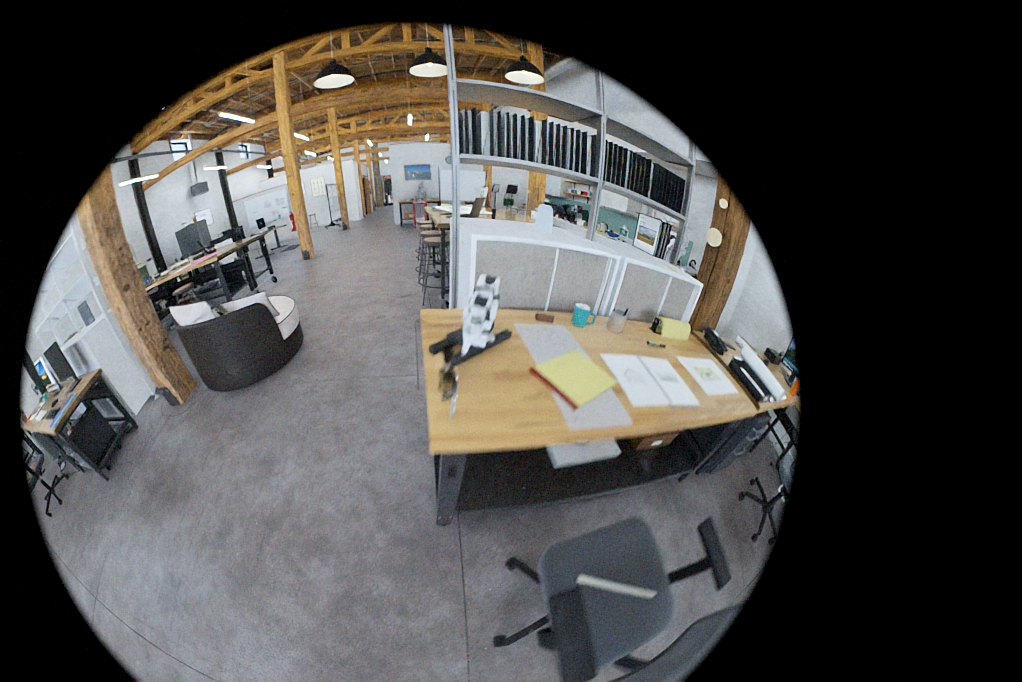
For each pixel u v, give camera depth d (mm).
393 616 940
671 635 576
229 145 5080
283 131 2974
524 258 1053
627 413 692
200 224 4667
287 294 3616
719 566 330
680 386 747
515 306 1239
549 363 868
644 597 495
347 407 1844
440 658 793
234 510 1301
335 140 5665
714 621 232
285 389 2026
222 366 1864
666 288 1024
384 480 1437
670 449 1177
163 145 2776
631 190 914
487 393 788
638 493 1205
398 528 1242
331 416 1793
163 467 1499
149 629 675
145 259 4011
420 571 1085
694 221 1624
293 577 1058
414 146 6011
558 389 773
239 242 3217
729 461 1011
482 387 807
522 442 677
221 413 1878
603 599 535
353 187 9159
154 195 3466
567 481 1149
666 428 659
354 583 1051
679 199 815
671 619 401
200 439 1690
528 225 1335
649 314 1176
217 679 604
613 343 977
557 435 662
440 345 923
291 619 908
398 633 884
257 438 1682
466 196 5770
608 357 897
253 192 8110
